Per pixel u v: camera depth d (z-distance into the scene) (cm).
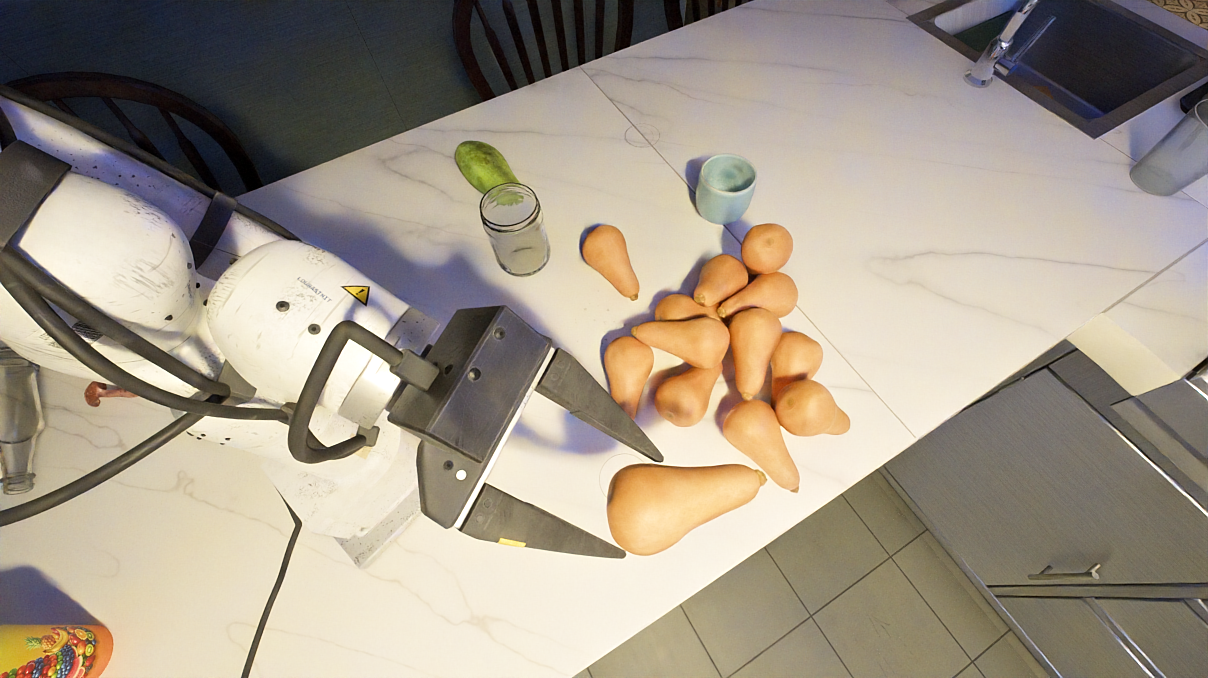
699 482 34.1
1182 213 76.0
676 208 79.0
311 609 53.3
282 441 39.5
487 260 75.1
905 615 130.6
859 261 73.2
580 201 80.3
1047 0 110.0
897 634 128.6
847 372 64.9
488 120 90.3
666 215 78.4
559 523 31.7
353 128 195.4
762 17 103.5
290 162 193.0
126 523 58.1
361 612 53.1
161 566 55.8
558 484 59.0
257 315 23.4
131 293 21.4
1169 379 64.5
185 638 52.3
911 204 78.2
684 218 78.0
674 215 78.4
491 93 121.3
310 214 80.5
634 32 227.0
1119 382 70.2
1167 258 72.1
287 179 84.5
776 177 81.7
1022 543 104.6
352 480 50.6
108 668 51.2
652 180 82.1
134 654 51.7
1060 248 73.4
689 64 96.6
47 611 53.8
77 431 63.7
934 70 93.9
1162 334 66.3
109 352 23.4
